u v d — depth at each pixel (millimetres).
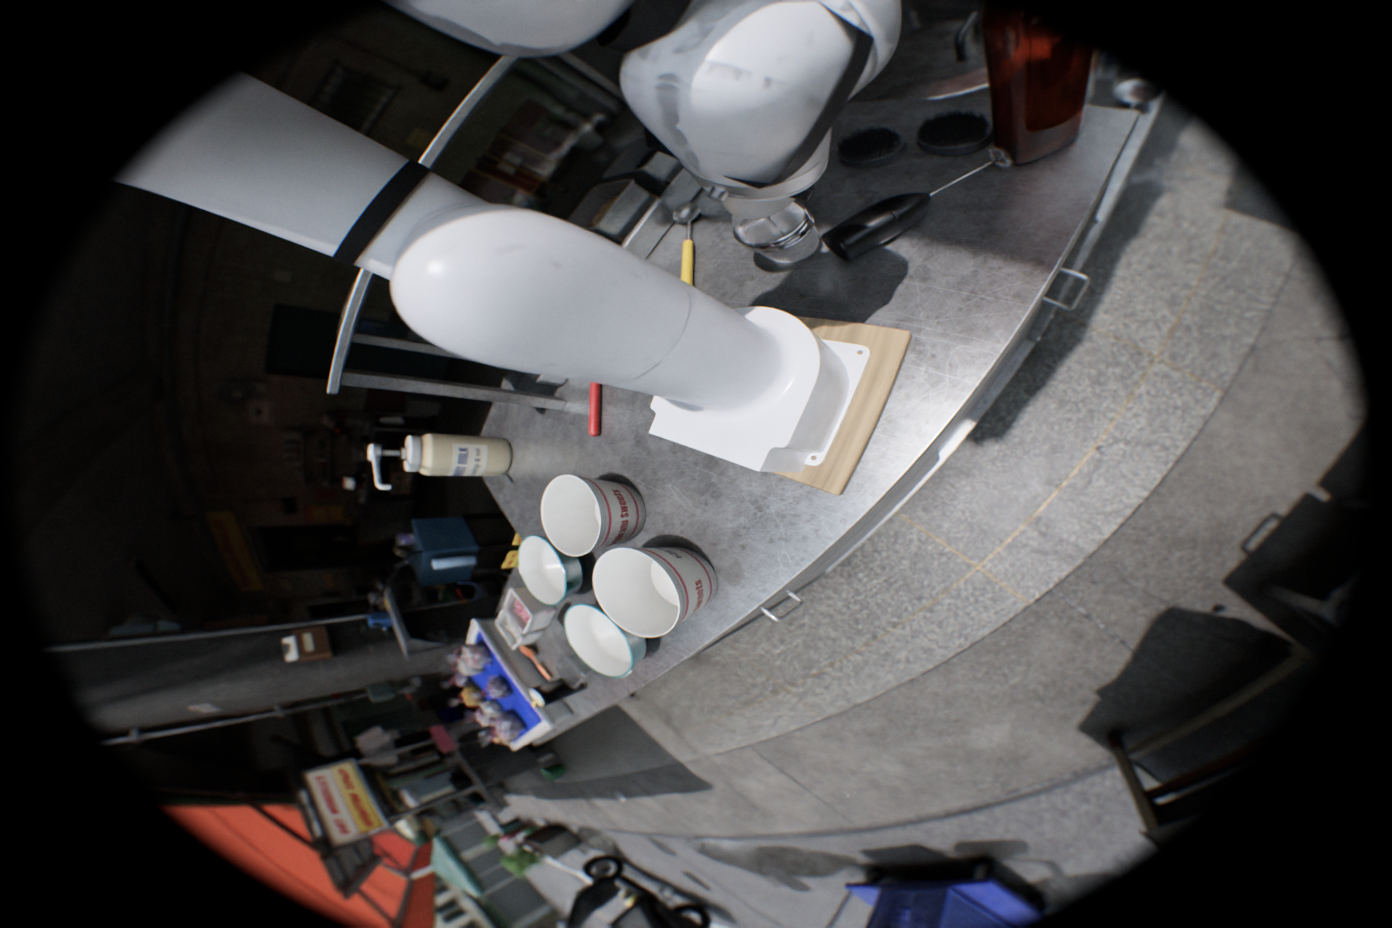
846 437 269
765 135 76
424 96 1245
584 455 494
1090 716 494
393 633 1193
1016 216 170
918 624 900
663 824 1522
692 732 1405
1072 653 591
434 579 1507
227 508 2615
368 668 987
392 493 3917
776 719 1147
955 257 212
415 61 924
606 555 350
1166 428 492
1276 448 286
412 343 491
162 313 1104
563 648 900
